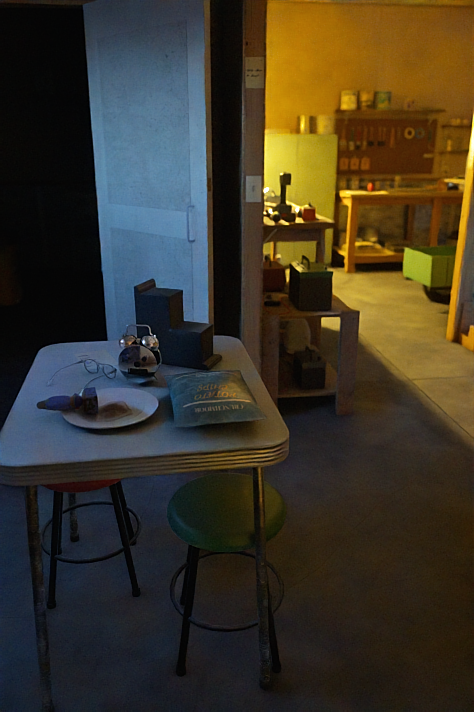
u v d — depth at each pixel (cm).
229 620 179.5
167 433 134.8
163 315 171.0
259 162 265.3
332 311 304.3
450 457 272.6
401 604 185.7
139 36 273.8
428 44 662.4
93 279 631.3
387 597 188.5
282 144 632.1
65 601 187.0
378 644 170.9
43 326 468.9
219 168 336.0
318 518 228.3
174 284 298.8
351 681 159.1
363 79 665.7
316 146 637.3
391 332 453.1
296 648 169.5
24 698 154.3
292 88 659.3
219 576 197.8
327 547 211.9
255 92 255.5
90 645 170.6
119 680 159.5
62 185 658.9
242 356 183.6
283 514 156.2
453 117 692.2
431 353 407.7
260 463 130.1
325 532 220.1
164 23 260.8
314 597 188.6
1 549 211.1
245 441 131.1
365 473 259.4
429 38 660.4
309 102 666.4
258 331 291.6
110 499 240.7
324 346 422.0
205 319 288.5
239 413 134.2
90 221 643.2
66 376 167.9
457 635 173.9
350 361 305.5
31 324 474.1
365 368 380.6
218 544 145.4
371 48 656.1
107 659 166.0
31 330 458.9
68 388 159.7
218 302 361.7
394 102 678.2
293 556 207.3
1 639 172.7
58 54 619.1
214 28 312.4
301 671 162.1
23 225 667.5
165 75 267.9
